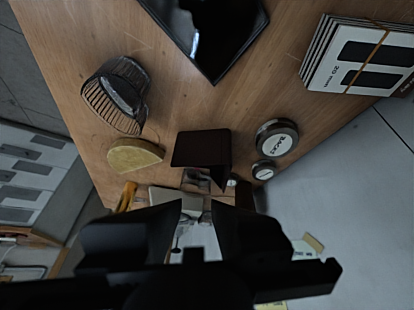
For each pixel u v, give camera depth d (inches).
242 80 8.88
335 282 3.22
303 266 3.54
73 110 10.25
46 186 44.50
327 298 10.53
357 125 11.29
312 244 12.25
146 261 2.89
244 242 2.93
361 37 5.98
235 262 2.80
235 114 10.76
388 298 8.03
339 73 7.05
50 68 8.17
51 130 52.61
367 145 10.43
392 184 8.87
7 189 40.33
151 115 10.69
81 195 61.47
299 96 9.76
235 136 12.48
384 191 9.12
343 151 11.77
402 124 9.07
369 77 7.22
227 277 2.19
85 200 66.04
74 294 2.51
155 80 8.78
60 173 47.55
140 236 2.82
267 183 19.25
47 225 45.56
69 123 11.10
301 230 13.49
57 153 49.55
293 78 8.84
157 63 8.08
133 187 17.86
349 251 10.00
